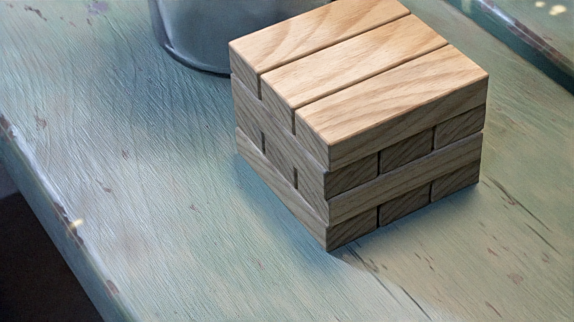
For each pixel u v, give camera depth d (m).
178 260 0.468
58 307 1.455
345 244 0.470
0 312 1.453
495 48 0.561
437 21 0.580
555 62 0.557
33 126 0.534
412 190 0.472
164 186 0.500
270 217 0.484
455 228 0.474
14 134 0.532
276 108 0.456
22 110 0.543
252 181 0.500
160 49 0.573
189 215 0.487
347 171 0.442
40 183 0.508
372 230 0.474
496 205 0.483
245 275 0.460
